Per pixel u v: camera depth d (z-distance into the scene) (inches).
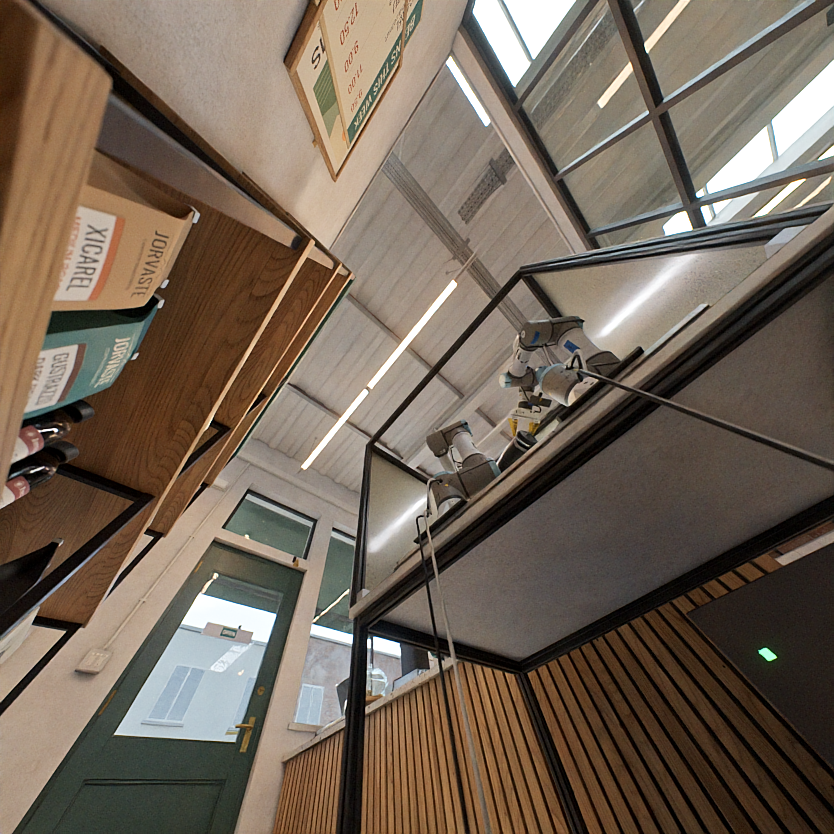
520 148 62.83
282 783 66.44
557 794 31.40
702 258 20.33
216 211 16.20
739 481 21.95
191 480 43.10
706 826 23.58
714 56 92.16
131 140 5.67
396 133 59.36
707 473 21.02
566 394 22.78
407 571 23.29
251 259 17.56
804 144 111.25
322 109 30.45
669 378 15.17
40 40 3.61
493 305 44.54
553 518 21.78
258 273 17.98
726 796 23.63
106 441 22.77
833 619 10.71
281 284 18.44
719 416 18.19
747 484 22.26
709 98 98.19
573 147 101.18
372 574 32.20
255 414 53.44
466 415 139.39
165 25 14.59
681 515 23.46
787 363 16.60
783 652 11.15
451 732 11.71
